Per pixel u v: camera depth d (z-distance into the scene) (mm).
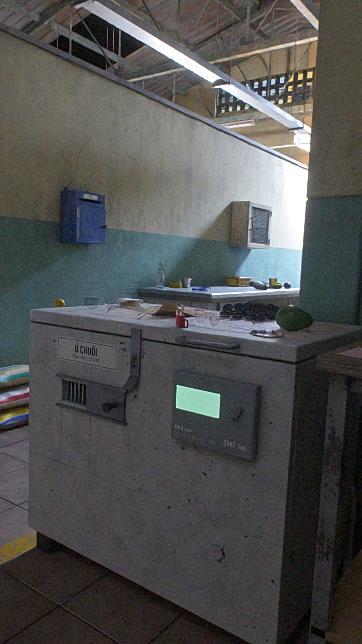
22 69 3056
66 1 7941
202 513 1323
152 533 1431
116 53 9823
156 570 1432
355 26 1582
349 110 1611
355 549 1756
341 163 1638
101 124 3622
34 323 1667
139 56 10100
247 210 5092
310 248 1719
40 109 3190
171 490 1379
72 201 3329
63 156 3376
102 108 3614
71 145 3421
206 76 4046
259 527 1226
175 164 4367
